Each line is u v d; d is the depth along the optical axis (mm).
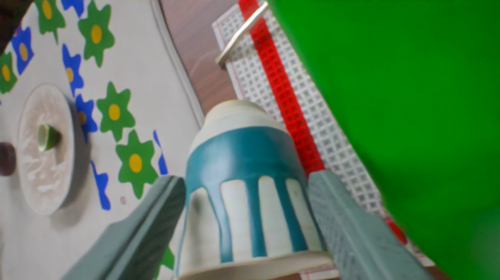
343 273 70
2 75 440
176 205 97
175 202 95
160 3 255
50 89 343
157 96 254
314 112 169
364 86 81
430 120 71
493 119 62
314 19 82
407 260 57
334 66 86
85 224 328
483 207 71
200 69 226
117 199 290
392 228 133
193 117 228
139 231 71
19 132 398
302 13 84
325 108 165
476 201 72
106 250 63
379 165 95
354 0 70
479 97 62
